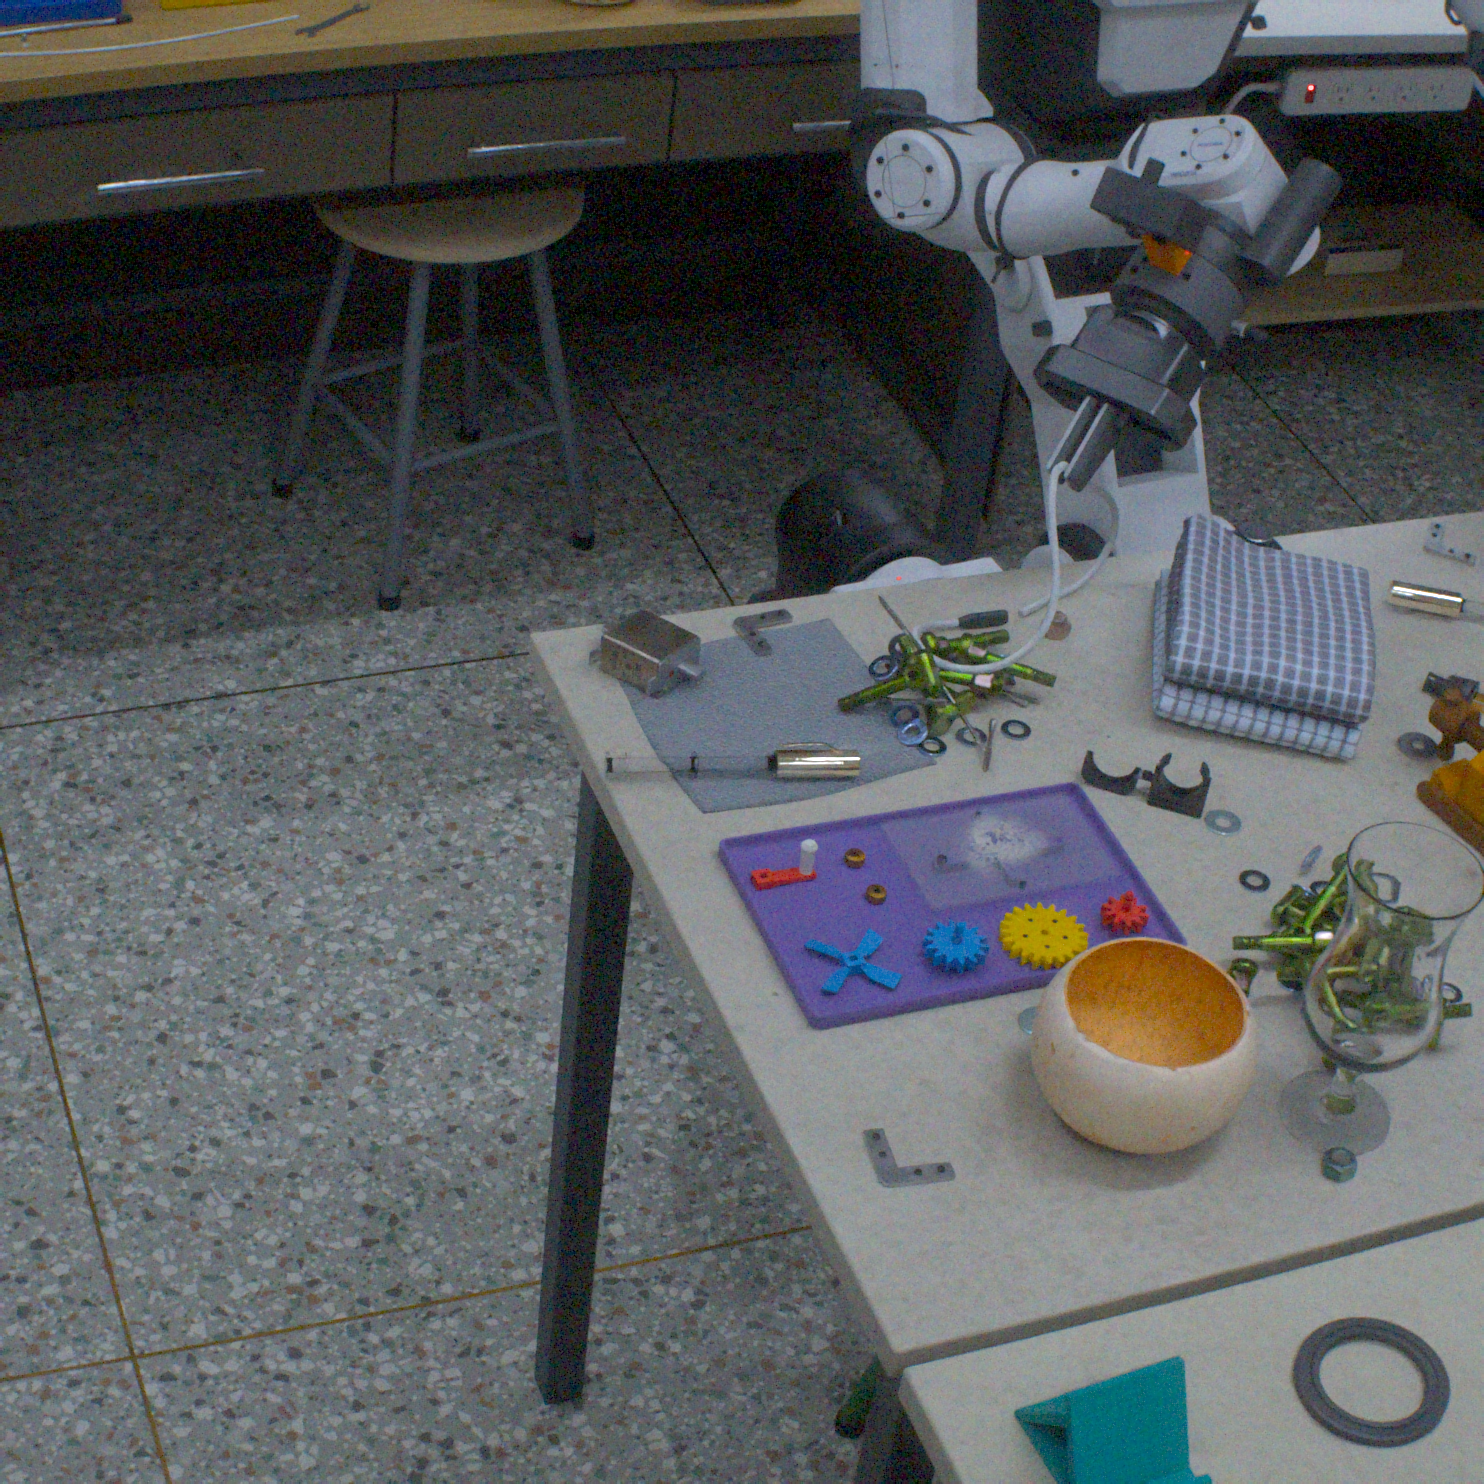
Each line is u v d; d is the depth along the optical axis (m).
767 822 1.769
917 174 2.056
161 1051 2.636
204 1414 2.301
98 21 2.673
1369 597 1.934
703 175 3.696
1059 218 2.023
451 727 3.070
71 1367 2.323
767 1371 2.403
